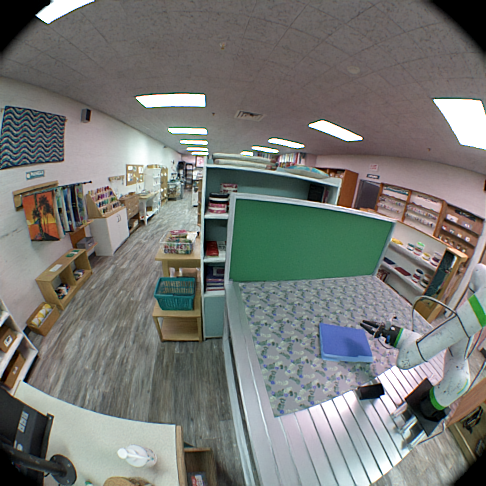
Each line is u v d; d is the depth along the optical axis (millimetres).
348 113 1896
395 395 443
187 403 1012
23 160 776
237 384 1229
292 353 721
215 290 1416
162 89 1736
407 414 335
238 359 680
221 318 1502
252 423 429
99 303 1746
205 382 1210
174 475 192
